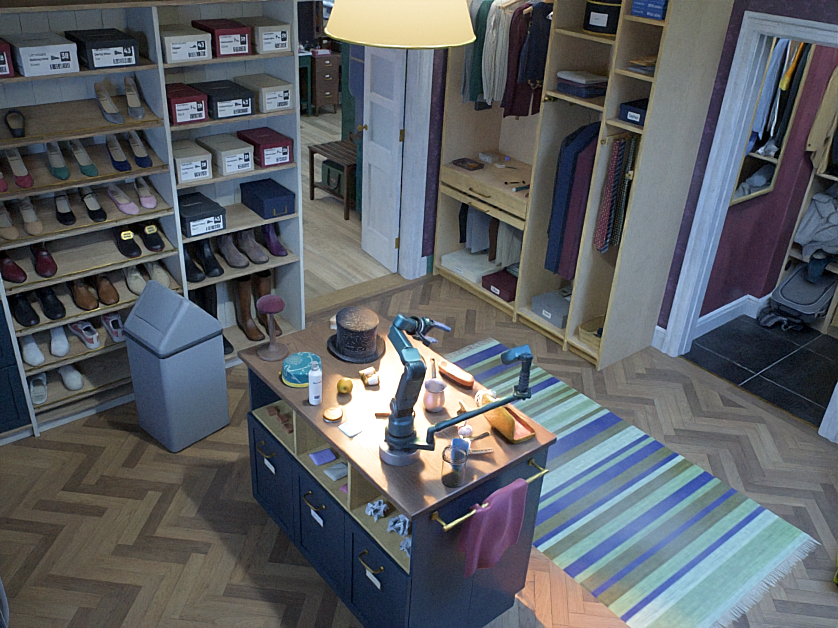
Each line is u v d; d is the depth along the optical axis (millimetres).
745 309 5663
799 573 3502
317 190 7497
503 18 4894
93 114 3748
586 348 4949
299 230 4605
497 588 3091
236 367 4741
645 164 4265
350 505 2878
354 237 6554
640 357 5075
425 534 2583
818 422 4533
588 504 3823
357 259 6178
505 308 5508
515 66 4831
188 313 3726
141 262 4055
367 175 5965
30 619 3091
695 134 4465
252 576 3335
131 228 4237
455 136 5520
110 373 4319
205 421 4079
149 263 4276
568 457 4133
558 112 4769
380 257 6095
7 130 3495
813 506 3897
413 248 5780
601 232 4663
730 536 3678
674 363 5030
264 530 3573
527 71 4880
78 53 3569
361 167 6576
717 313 5388
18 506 3630
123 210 3943
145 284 4200
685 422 4469
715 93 4377
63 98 3782
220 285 4817
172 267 4312
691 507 3840
